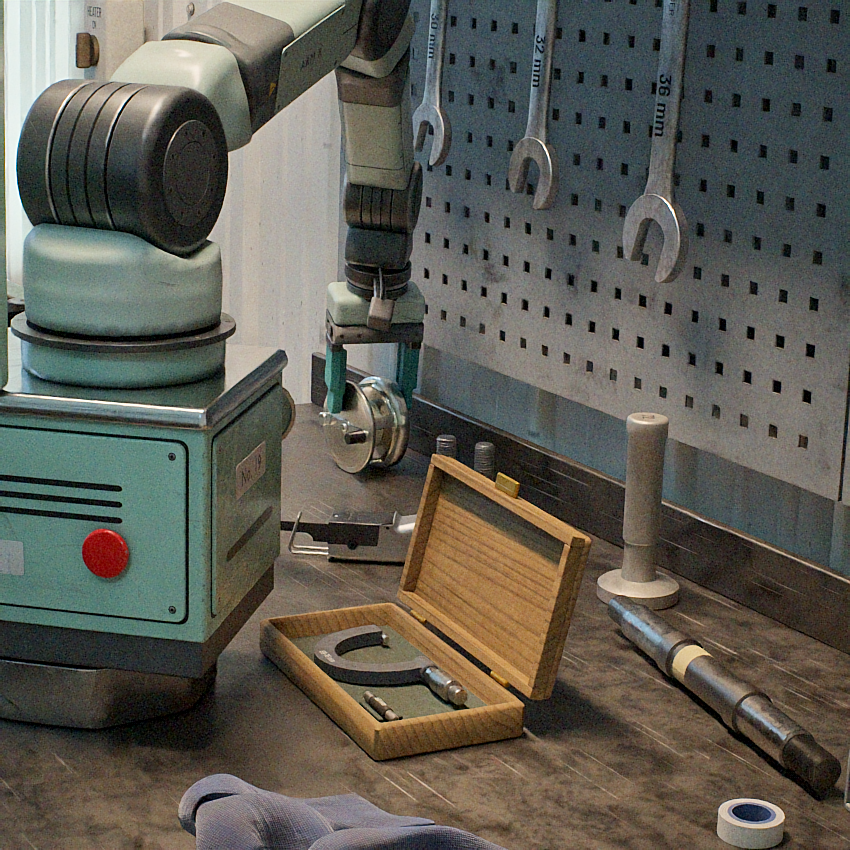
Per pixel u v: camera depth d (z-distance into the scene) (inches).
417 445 83.58
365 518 69.09
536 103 70.17
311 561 68.99
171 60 54.85
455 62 78.11
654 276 68.42
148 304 51.98
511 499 57.03
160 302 52.14
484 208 77.33
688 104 65.89
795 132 61.48
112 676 53.69
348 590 66.15
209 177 53.61
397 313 77.80
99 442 51.07
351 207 75.51
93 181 51.54
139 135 50.97
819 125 60.51
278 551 59.16
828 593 62.22
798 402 62.61
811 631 63.09
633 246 65.75
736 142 67.56
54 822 48.28
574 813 49.96
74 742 53.07
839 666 60.71
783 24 61.45
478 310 78.42
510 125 75.19
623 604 62.44
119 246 51.74
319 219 94.20
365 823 48.17
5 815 48.52
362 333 77.80
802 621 63.42
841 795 51.46
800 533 66.65
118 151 51.13
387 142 71.86
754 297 63.96
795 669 60.35
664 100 63.96
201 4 103.30
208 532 51.47
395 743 52.73
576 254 72.30
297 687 57.59
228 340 104.23
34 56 125.41
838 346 60.76
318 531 69.45
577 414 77.34
